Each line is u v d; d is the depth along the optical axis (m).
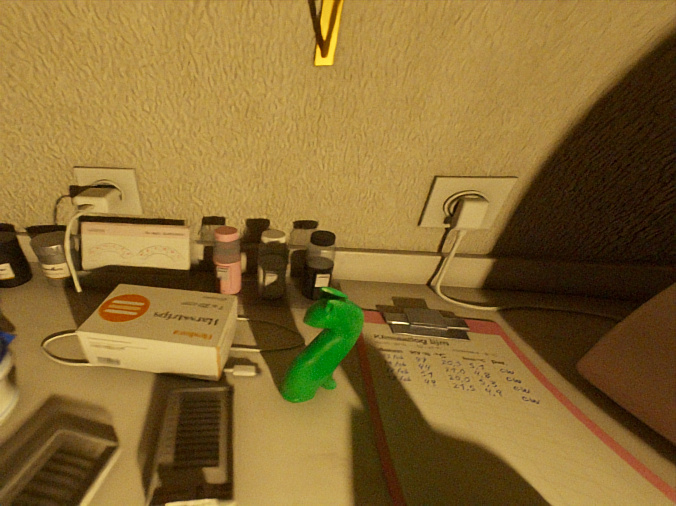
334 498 0.292
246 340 0.437
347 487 0.298
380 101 0.411
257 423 0.341
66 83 0.442
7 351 0.324
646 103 0.402
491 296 0.514
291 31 0.383
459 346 0.424
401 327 0.449
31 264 0.601
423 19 0.369
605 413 0.372
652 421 0.350
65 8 0.401
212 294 0.425
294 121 0.435
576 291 0.514
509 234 0.491
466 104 0.405
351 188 0.477
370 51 0.385
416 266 0.520
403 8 0.366
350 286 0.536
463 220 0.444
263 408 0.355
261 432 0.334
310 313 0.319
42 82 0.445
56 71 0.436
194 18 0.387
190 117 0.447
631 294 0.508
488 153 0.432
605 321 0.478
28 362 0.412
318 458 0.314
